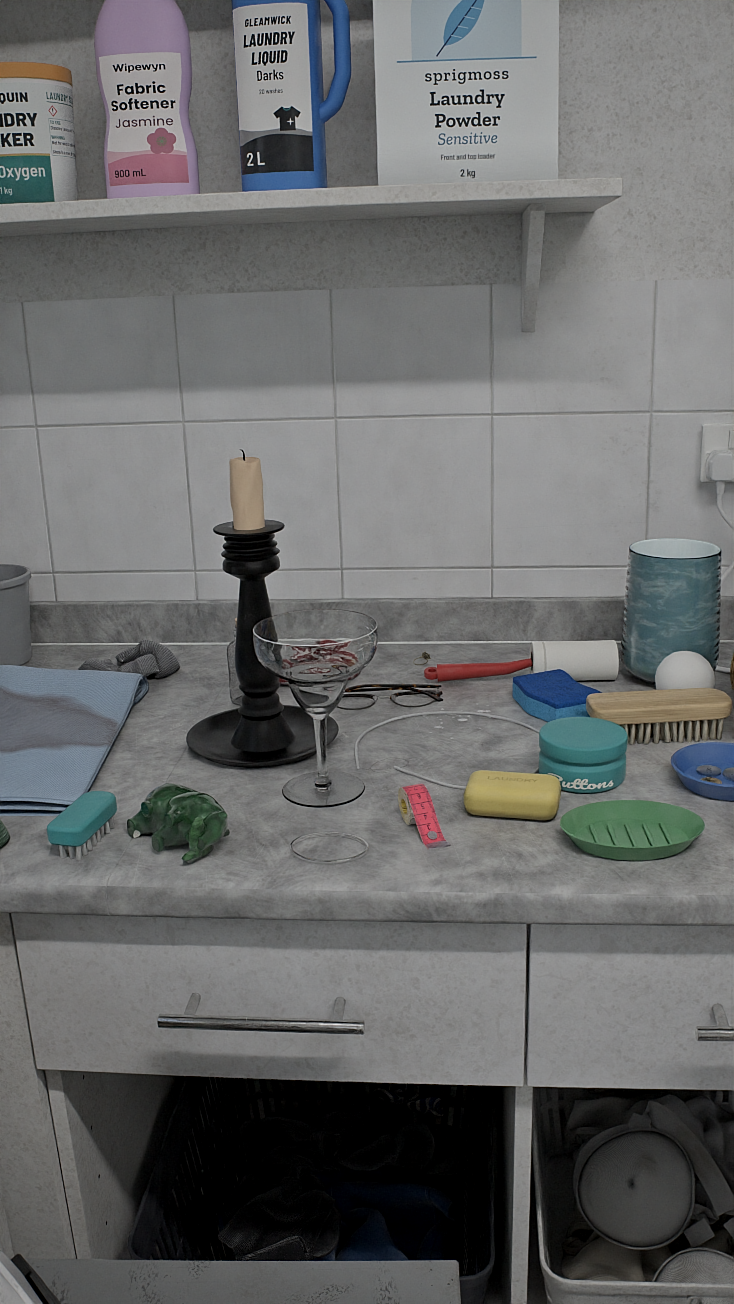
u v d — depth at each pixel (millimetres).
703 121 1296
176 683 1393
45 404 1468
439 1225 1389
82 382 1454
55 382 1457
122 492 1496
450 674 1352
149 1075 1338
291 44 1146
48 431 1479
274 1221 1307
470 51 1132
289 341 1416
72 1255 1113
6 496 1512
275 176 1189
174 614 1531
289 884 920
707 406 1397
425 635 1510
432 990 958
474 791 1010
